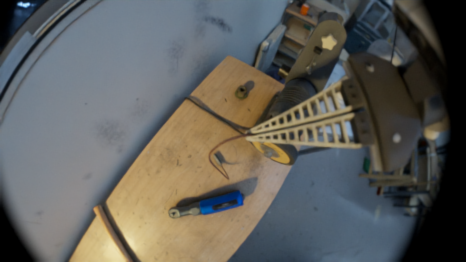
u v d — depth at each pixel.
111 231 0.258
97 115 0.233
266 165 0.363
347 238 0.817
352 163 1.217
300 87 0.285
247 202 0.323
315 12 1.077
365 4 1.327
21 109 0.077
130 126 0.350
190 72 0.472
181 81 0.457
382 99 0.057
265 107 0.439
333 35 0.181
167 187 0.344
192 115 0.435
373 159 0.061
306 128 0.108
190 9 0.290
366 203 0.956
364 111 0.069
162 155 0.383
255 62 1.288
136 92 0.309
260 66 1.191
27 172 0.094
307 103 0.109
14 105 0.064
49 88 0.116
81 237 0.280
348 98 0.081
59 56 0.112
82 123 0.203
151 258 0.246
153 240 0.274
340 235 0.861
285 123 0.122
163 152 0.387
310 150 0.827
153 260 0.243
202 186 0.346
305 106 0.116
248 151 0.383
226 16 0.435
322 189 1.146
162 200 0.328
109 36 0.174
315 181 1.194
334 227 0.926
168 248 0.266
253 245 0.969
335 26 0.165
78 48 0.136
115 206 0.310
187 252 0.263
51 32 0.082
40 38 0.071
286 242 0.947
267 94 0.459
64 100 0.150
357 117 0.073
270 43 0.988
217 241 0.279
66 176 0.193
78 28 0.118
